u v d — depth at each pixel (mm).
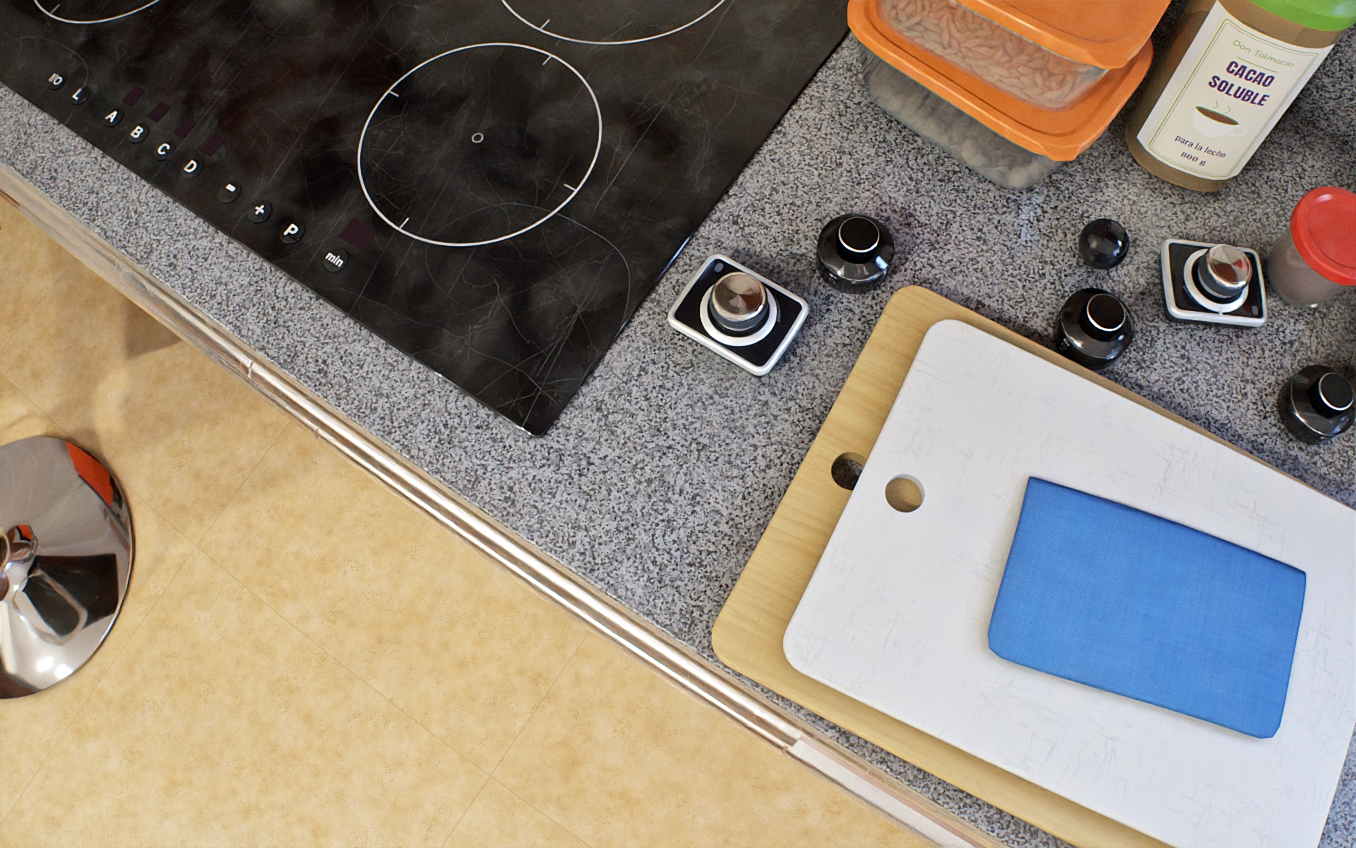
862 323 646
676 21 734
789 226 672
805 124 702
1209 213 671
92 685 1414
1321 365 604
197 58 742
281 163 700
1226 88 578
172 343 1617
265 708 1401
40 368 1610
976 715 536
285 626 1444
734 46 724
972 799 541
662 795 1351
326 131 709
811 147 695
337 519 1502
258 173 698
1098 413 596
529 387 632
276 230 680
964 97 610
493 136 701
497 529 676
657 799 1349
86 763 1372
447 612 1448
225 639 1438
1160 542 560
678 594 588
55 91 739
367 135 706
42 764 1371
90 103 732
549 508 608
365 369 644
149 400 1581
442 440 625
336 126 710
